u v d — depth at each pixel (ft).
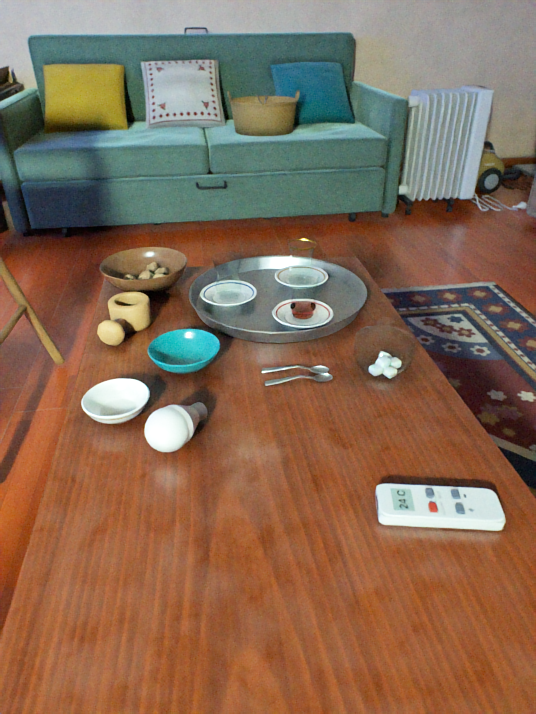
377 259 8.197
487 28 11.249
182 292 3.800
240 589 1.830
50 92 9.426
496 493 2.187
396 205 10.494
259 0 10.419
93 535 2.026
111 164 8.514
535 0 11.113
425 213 10.056
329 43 10.256
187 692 1.557
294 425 2.556
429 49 11.293
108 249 8.632
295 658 1.635
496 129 12.362
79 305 6.965
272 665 1.618
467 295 7.053
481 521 2.002
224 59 10.145
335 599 1.797
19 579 1.876
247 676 1.592
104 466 2.335
